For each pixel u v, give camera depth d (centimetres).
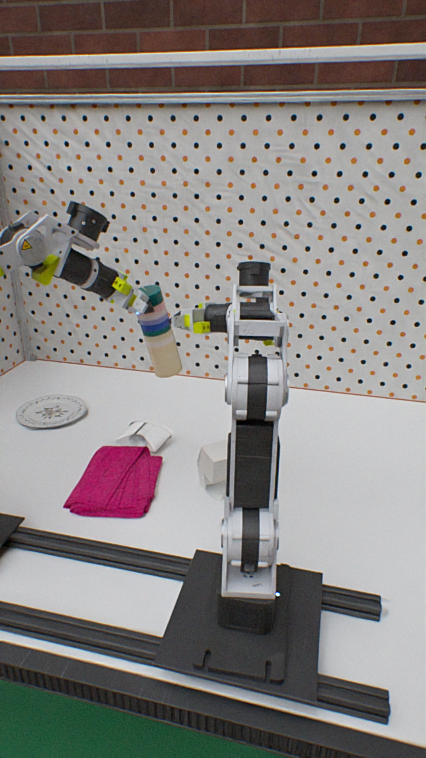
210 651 70.4
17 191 155.5
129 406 147.6
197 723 68.8
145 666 72.9
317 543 96.2
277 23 138.8
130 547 90.5
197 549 89.4
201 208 144.1
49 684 73.3
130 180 145.7
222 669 67.7
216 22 142.1
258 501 69.7
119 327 166.6
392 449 127.5
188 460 121.8
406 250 135.7
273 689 66.3
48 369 172.3
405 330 144.5
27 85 161.3
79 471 117.1
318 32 137.5
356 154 129.2
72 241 84.6
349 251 139.3
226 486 69.6
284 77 143.6
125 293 91.1
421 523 101.9
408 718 66.8
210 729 68.4
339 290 144.3
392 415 144.3
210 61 86.7
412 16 131.4
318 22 136.6
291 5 136.4
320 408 147.8
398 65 136.3
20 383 161.5
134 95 134.3
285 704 68.1
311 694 65.8
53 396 149.5
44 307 170.4
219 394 155.7
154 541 96.2
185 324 94.5
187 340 162.6
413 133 124.4
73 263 85.1
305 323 150.8
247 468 68.2
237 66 145.2
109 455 117.9
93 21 149.4
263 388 61.1
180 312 96.9
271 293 90.7
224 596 70.7
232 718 66.7
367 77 139.0
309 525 100.9
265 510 70.5
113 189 148.0
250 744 67.5
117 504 102.7
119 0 145.6
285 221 140.1
